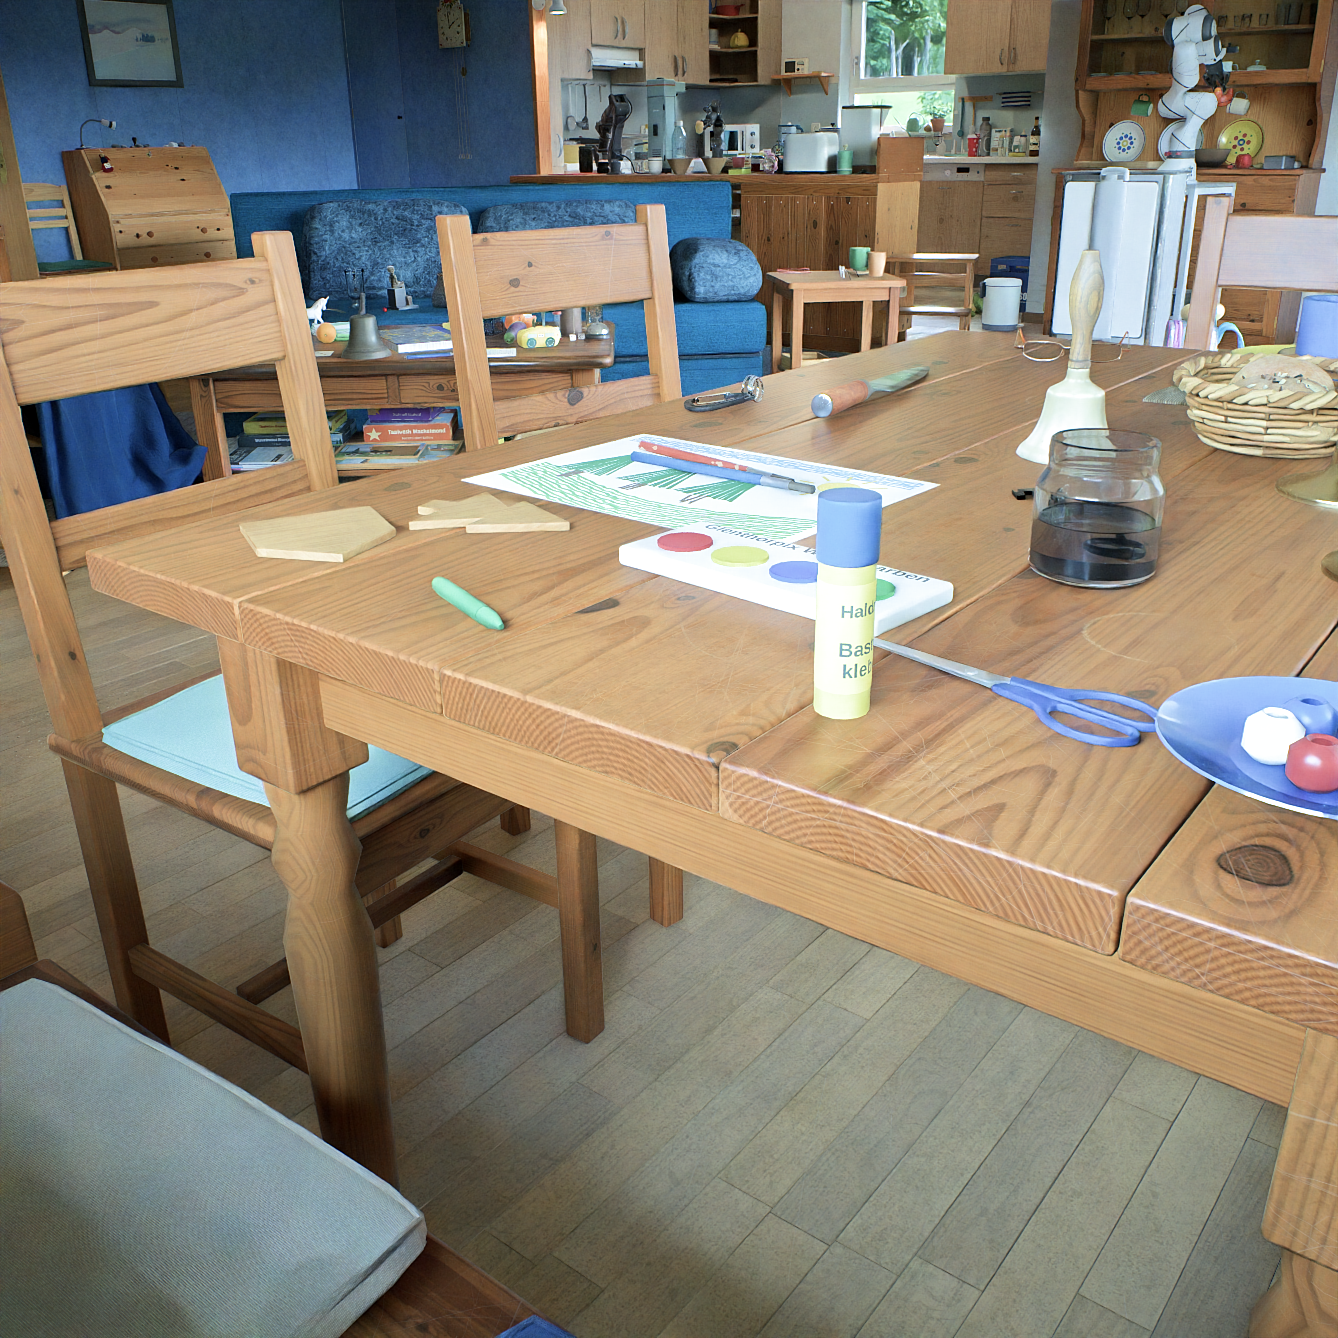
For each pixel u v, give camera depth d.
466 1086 1.411
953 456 1.012
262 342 1.355
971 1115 1.355
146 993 1.354
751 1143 1.323
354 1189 0.638
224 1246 0.602
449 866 1.476
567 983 1.454
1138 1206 1.232
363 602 0.706
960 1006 1.527
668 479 0.955
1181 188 4.954
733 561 0.720
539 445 1.075
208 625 0.741
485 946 1.660
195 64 7.519
